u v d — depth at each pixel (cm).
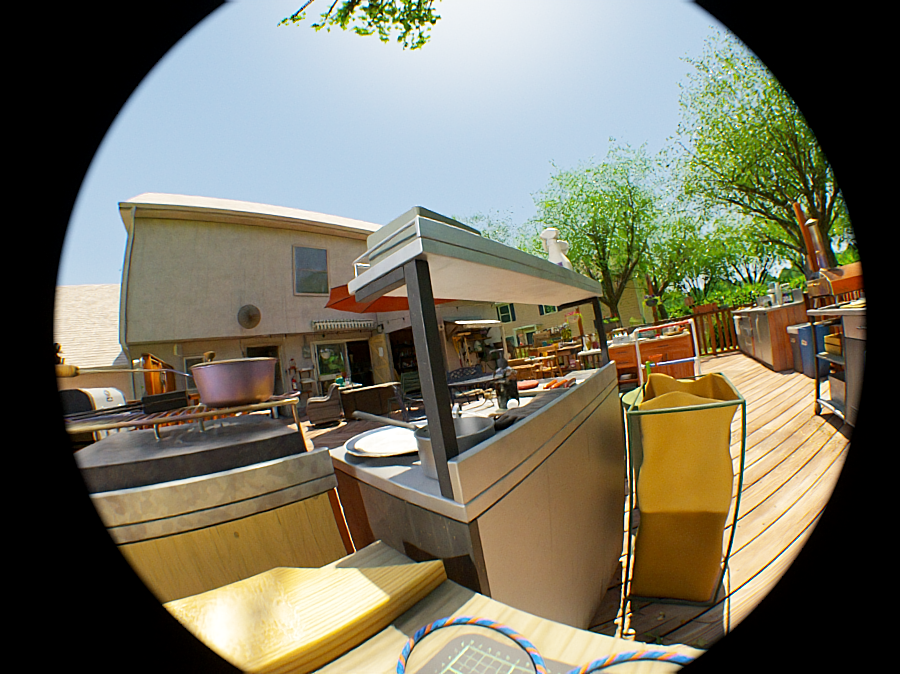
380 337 873.5
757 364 311.9
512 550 36.0
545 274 59.9
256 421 58.2
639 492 73.7
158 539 20.5
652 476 72.3
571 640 15.4
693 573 56.2
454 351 721.3
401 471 44.9
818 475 68.2
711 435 61.9
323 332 764.3
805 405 137.8
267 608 17.3
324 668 13.2
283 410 715.3
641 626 53.1
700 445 65.2
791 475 83.0
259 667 9.8
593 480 65.5
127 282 370.1
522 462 41.9
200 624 11.9
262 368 50.1
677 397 70.6
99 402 115.8
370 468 47.5
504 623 19.5
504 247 48.4
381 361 874.6
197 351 518.5
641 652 11.2
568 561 50.0
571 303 107.2
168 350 462.1
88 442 108.1
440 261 37.9
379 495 44.0
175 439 37.8
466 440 38.9
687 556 59.9
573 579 51.3
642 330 226.7
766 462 106.9
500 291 65.2
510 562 35.2
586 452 63.2
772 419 149.3
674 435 70.7
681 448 69.7
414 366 978.0
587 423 65.8
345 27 294.3
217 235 549.7
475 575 30.2
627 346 361.5
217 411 40.1
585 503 59.8
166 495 24.0
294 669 11.6
